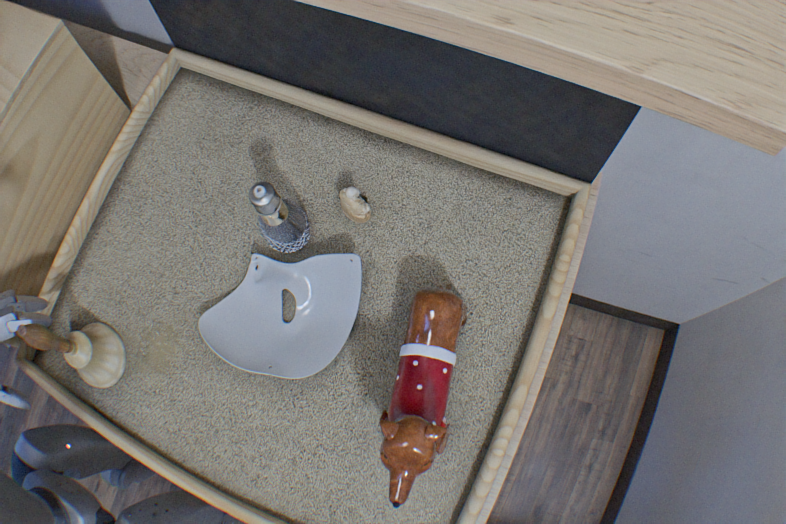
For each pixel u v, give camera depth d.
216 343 0.522
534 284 0.585
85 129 0.658
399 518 0.463
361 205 0.589
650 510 0.891
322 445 0.503
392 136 0.665
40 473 0.535
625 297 1.211
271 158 0.658
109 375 0.513
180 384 0.526
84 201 0.604
